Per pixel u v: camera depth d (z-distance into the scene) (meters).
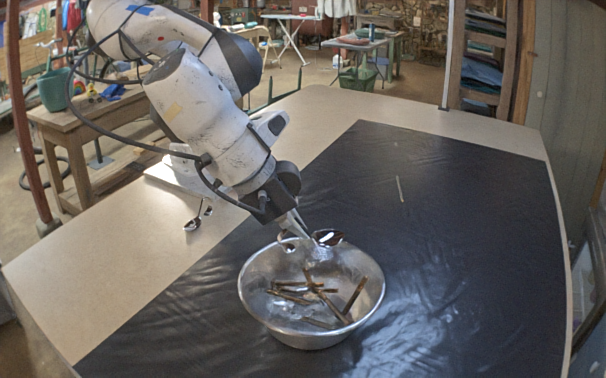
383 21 7.270
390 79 5.620
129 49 0.595
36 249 0.758
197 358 0.556
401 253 0.822
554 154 1.851
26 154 1.830
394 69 6.596
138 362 0.525
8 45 1.500
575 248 1.012
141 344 0.565
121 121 2.225
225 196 0.461
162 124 0.485
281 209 0.524
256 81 0.551
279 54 7.639
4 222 2.160
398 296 0.699
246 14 8.663
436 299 0.681
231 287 0.728
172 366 0.531
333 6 5.893
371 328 0.627
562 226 0.854
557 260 0.725
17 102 1.688
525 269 0.722
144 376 0.499
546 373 0.427
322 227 0.920
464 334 0.584
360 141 1.394
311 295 0.629
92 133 2.021
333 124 1.549
